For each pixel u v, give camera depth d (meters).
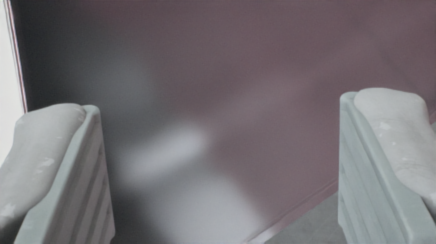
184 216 0.219
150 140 0.195
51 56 0.161
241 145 0.224
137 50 0.178
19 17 0.151
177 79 0.192
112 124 0.184
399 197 0.095
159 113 0.193
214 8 0.190
